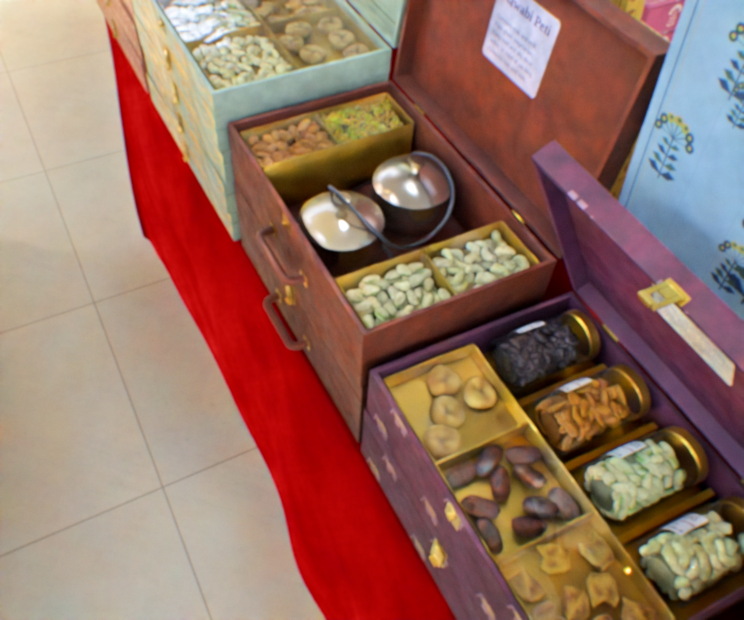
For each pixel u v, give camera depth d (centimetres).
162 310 191.6
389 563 89.2
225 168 97.2
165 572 148.5
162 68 111.1
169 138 131.9
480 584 64.7
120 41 138.7
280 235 86.3
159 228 182.4
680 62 57.6
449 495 65.2
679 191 63.6
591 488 69.0
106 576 147.5
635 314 71.2
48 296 193.0
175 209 151.7
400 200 85.7
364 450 85.5
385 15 98.3
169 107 118.0
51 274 197.9
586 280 79.9
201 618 143.2
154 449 165.9
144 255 203.9
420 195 85.7
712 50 54.4
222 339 152.4
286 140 92.5
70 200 216.7
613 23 63.4
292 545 147.5
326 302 78.4
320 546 122.7
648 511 70.2
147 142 155.5
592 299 79.5
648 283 60.0
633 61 65.5
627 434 73.2
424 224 87.7
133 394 174.9
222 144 94.6
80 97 249.1
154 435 168.2
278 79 91.2
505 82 81.7
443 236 92.4
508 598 59.8
